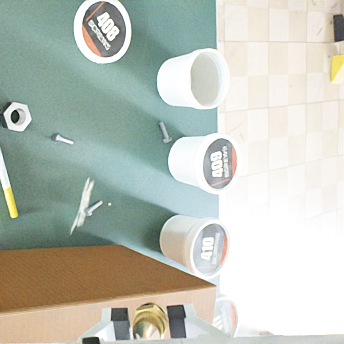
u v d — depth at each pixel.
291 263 2.183
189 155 0.575
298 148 2.136
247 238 1.993
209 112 0.646
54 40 0.508
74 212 0.540
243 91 1.901
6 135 0.487
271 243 2.087
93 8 0.523
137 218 0.592
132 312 0.385
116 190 0.571
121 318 0.233
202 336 0.203
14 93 0.488
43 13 0.498
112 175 0.566
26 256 0.477
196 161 0.557
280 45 2.004
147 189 0.597
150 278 0.440
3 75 0.480
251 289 2.037
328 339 0.175
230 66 1.847
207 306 0.435
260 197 2.017
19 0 0.482
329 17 2.181
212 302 0.438
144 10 0.571
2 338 0.323
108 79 0.551
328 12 2.174
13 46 0.483
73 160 0.534
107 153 0.559
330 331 2.421
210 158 0.563
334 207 2.342
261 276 2.068
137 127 0.580
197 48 0.624
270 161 2.034
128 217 0.584
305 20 2.084
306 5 2.079
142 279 0.434
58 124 0.519
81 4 0.522
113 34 0.540
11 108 0.470
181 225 0.591
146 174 0.594
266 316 2.112
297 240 2.193
